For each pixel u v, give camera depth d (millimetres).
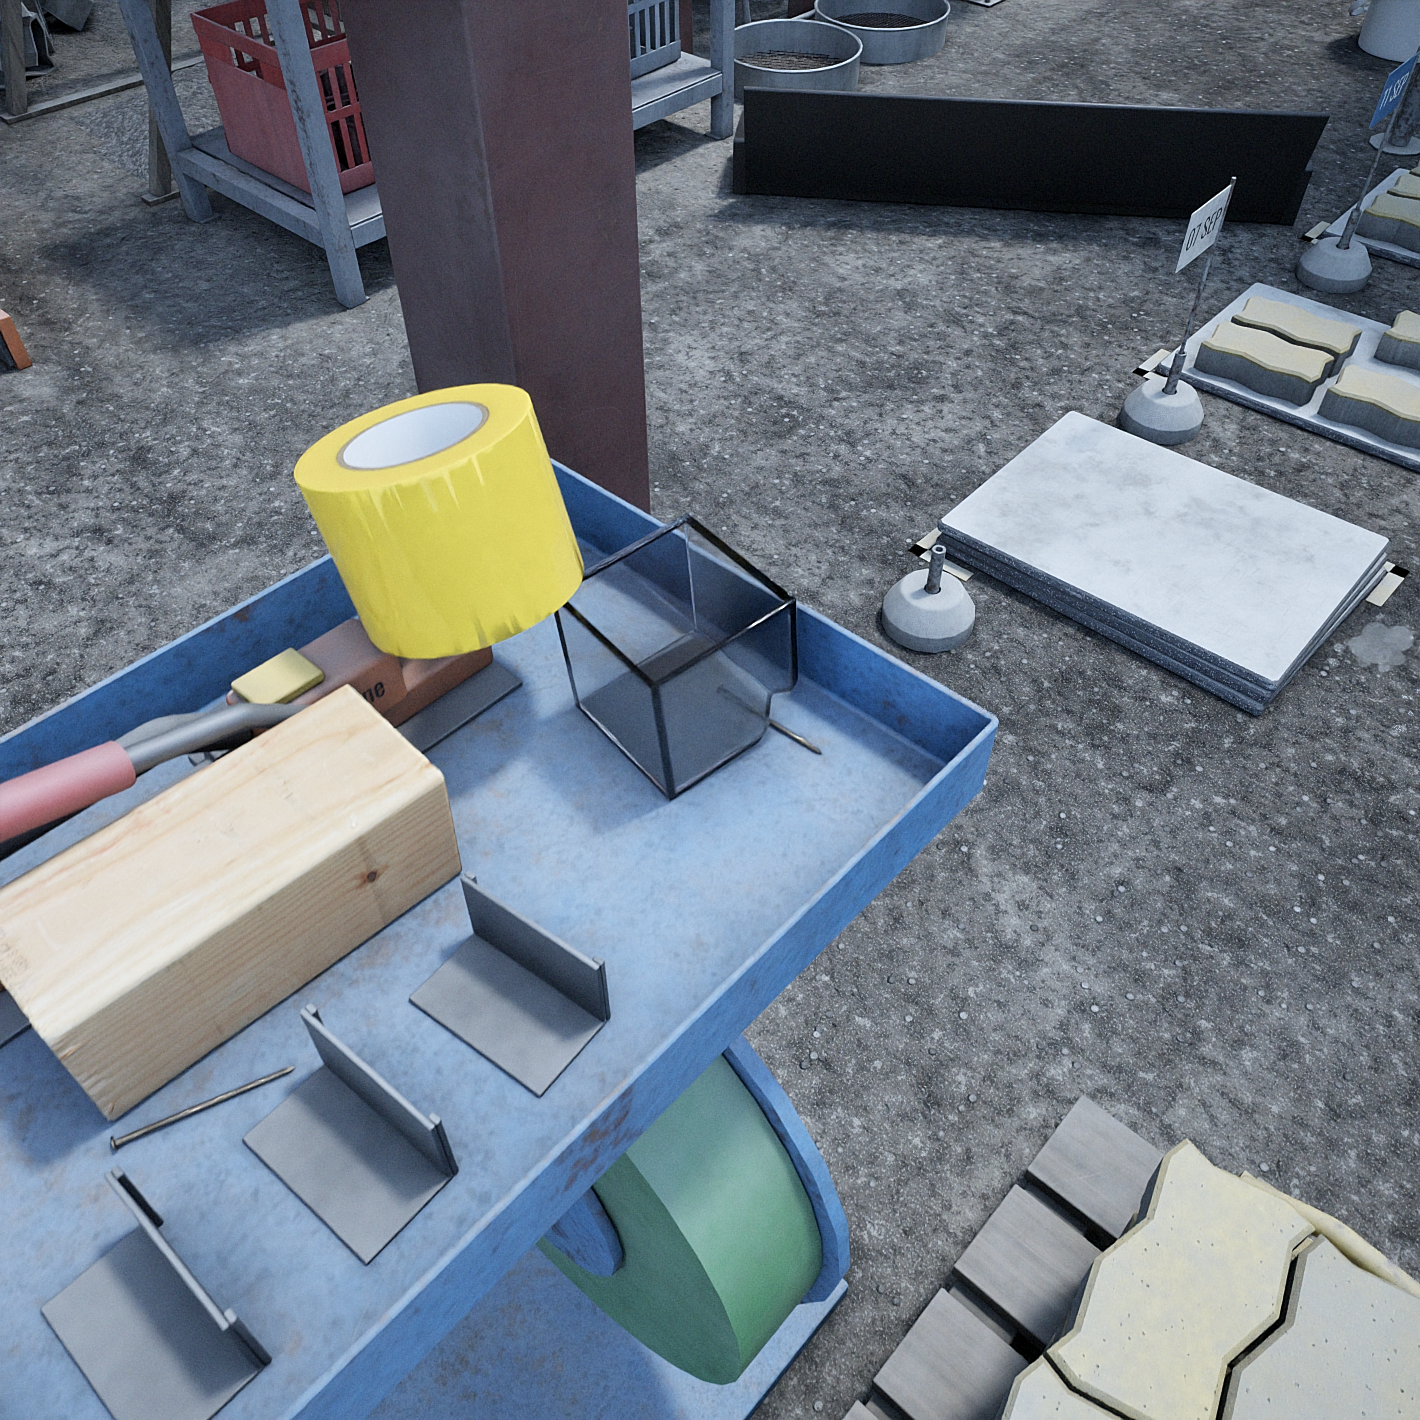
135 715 736
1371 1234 1348
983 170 2941
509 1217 514
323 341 2614
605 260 1087
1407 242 2835
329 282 2787
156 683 736
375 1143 578
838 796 725
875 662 734
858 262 2856
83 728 714
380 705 718
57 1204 562
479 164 949
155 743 597
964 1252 1211
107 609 2036
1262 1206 1001
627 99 1016
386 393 2480
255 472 2296
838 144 2930
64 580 2086
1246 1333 937
